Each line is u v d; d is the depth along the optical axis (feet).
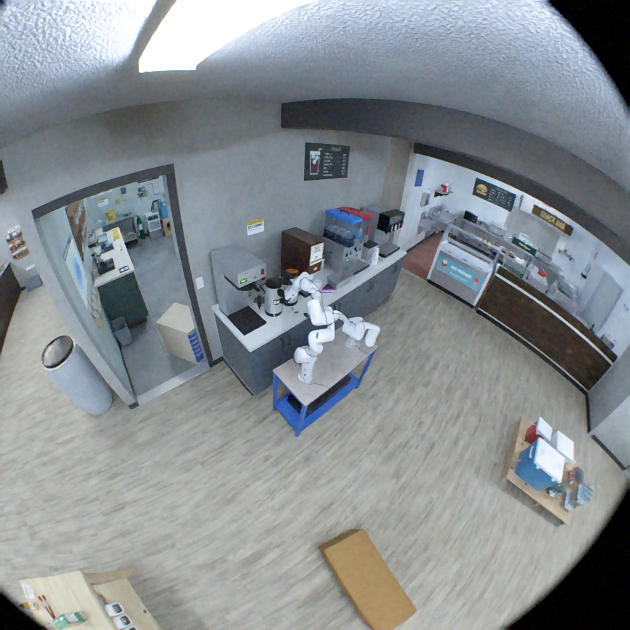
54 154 2.800
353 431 7.048
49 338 9.584
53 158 2.827
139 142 3.939
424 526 4.015
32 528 2.392
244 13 0.741
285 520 4.803
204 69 2.180
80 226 8.848
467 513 3.865
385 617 1.521
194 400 7.954
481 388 7.676
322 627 1.905
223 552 3.917
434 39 0.822
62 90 1.295
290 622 2.127
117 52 1.063
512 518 2.903
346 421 7.370
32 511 2.915
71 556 2.370
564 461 2.830
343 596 2.709
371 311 12.007
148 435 6.635
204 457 6.291
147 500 4.839
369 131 4.089
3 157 1.955
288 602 2.694
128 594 1.894
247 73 2.567
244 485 5.658
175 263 15.846
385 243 11.493
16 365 7.669
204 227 6.180
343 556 3.165
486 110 1.855
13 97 0.754
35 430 5.484
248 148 5.720
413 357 9.473
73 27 0.435
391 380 8.612
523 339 9.254
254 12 0.736
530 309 8.544
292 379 6.101
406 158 12.112
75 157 3.164
